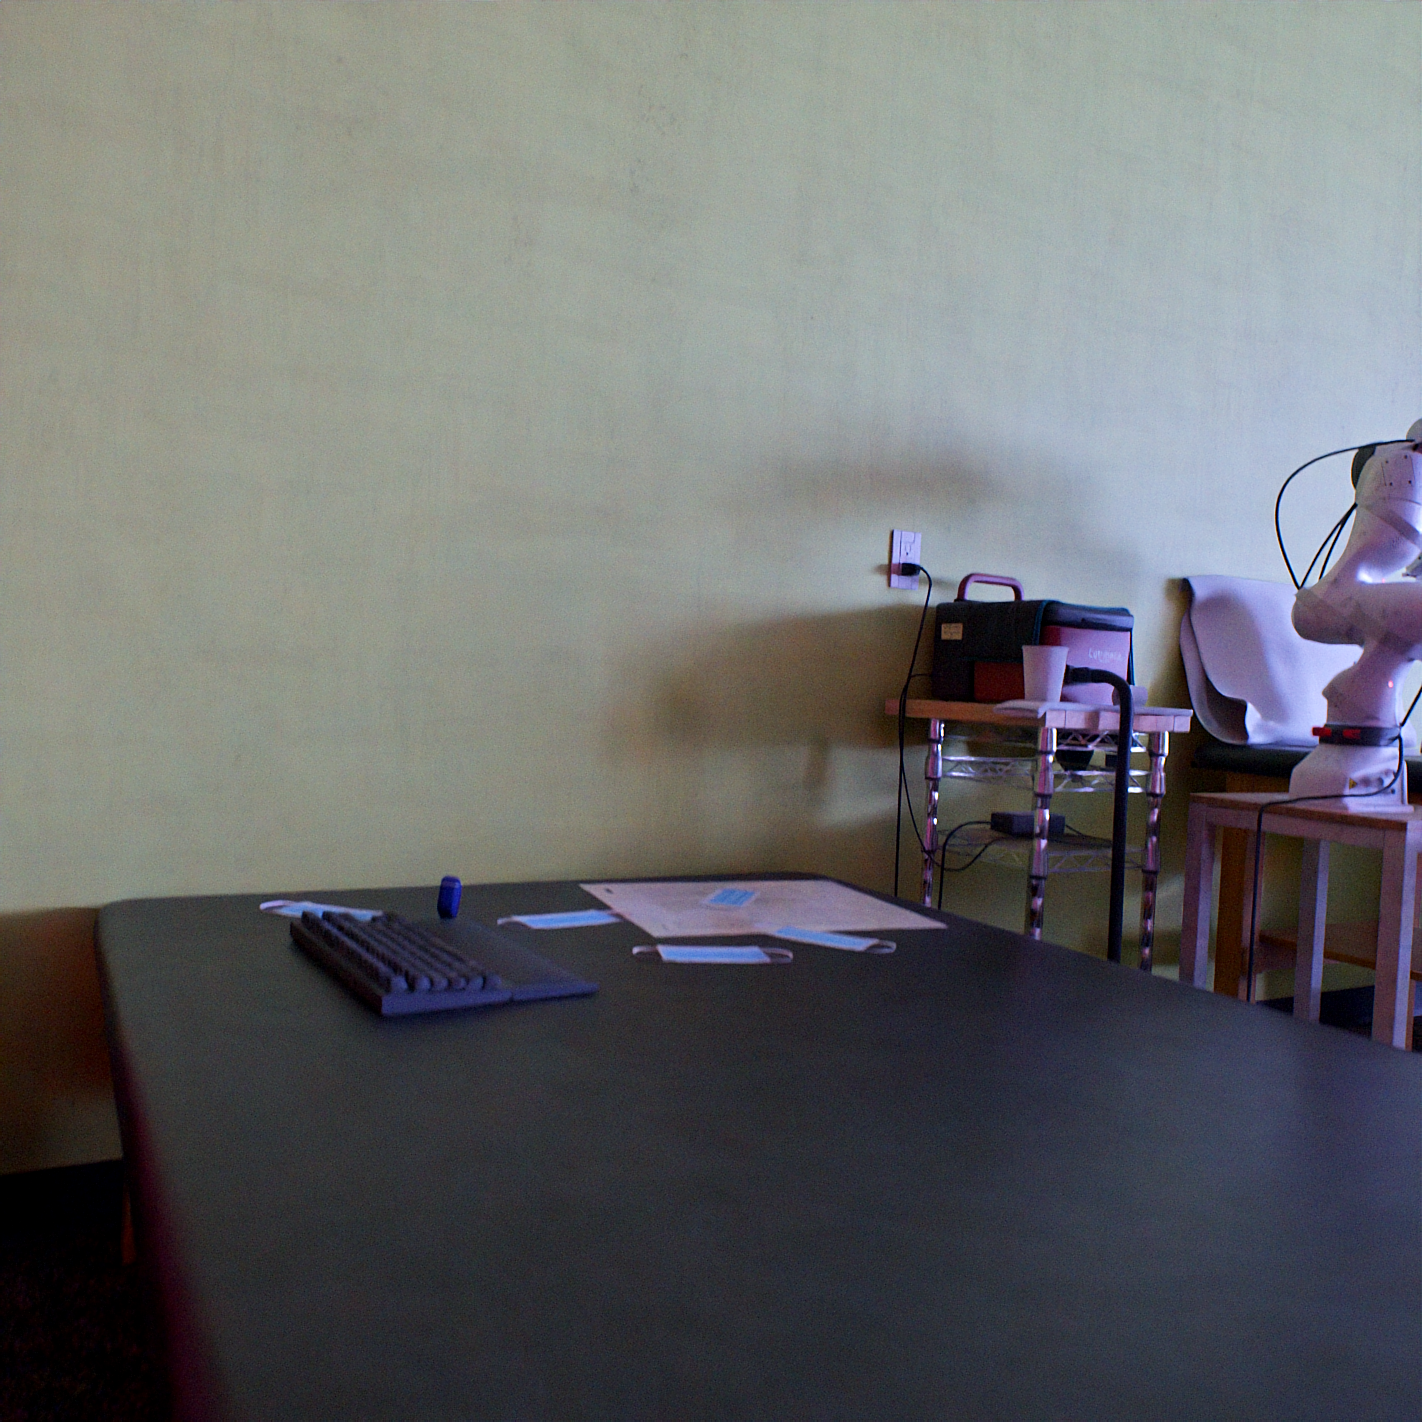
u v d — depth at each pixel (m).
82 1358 1.376
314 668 1.792
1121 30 2.571
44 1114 1.641
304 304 1.762
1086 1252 0.737
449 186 1.861
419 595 1.867
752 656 2.177
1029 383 2.486
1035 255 2.478
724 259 2.111
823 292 2.219
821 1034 1.165
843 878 2.303
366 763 1.837
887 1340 0.626
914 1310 0.657
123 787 1.671
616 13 1.988
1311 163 2.911
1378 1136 0.969
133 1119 0.896
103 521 1.644
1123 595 2.654
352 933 1.351
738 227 2.122
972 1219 0.774
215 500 1.713
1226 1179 0.863
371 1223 0.724
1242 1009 1.352
